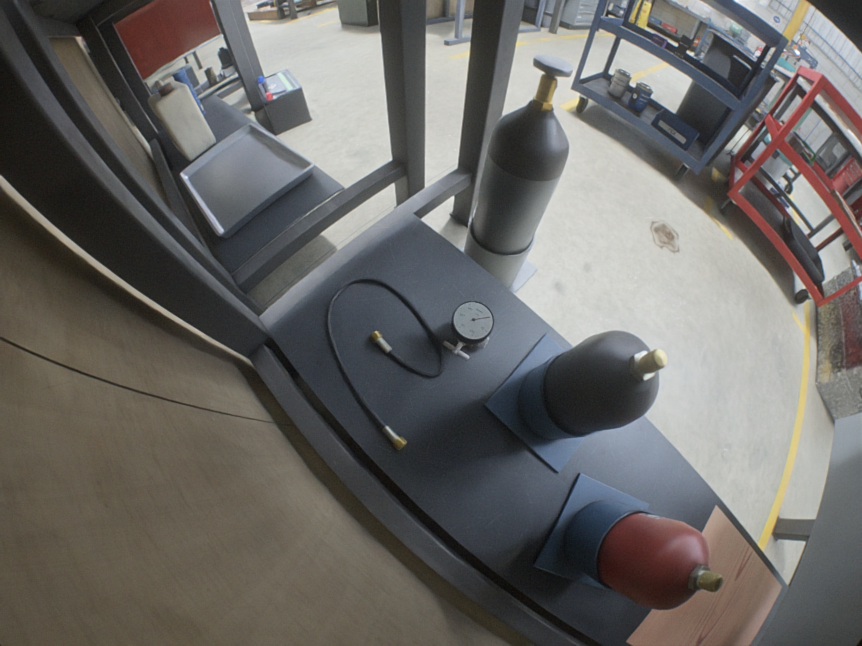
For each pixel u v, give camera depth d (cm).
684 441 61.0
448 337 50.7
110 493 9.9
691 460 58.7
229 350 53.4
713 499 37.3
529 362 48.5
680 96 159.1
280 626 12.7
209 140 72.8
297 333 50.6
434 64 135.9
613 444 43.4
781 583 22.9
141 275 23.7
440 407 46.2
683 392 66.4
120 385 17.3
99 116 40.3
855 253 117.1
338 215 64.8
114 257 19.7
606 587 25.9
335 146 101.7
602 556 27.2
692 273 82.5
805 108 33.3
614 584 23.4
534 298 76.9
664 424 63.2
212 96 94.6
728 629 22.3
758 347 71.5
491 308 52.9
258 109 118.0
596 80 115.2
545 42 171.2
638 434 43.8
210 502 18.5
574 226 87.4
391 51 42.5
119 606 5.0
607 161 103.3
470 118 55.3
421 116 58.0
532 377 42.4
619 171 101.2
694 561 17.0
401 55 42.1
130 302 26.5
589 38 80.9
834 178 158.9
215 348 46.8
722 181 110.0
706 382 67.3
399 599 28.2
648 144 113.7
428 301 53.2
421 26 38.7
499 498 40.6
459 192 76.9
